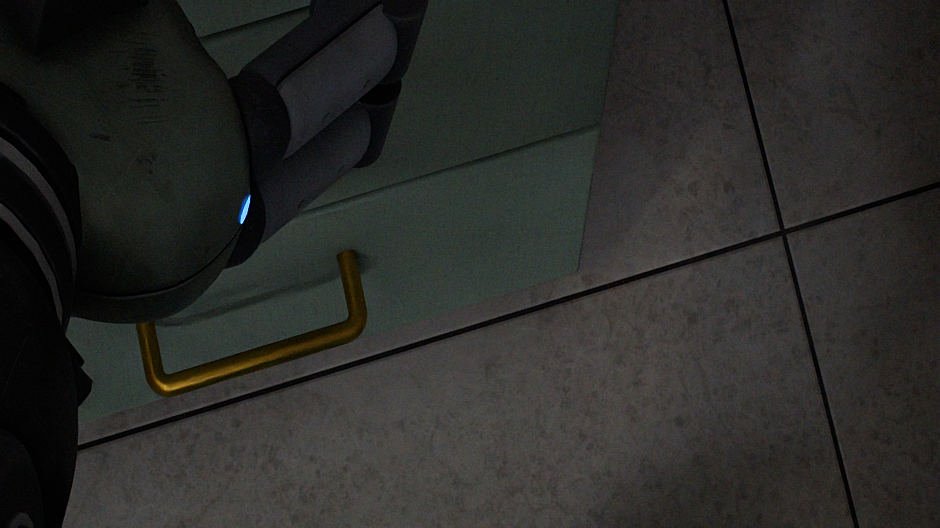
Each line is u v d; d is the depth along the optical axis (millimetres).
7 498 412
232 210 504
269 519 1436
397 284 1313
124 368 1302
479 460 1445
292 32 527
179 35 505
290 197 535
